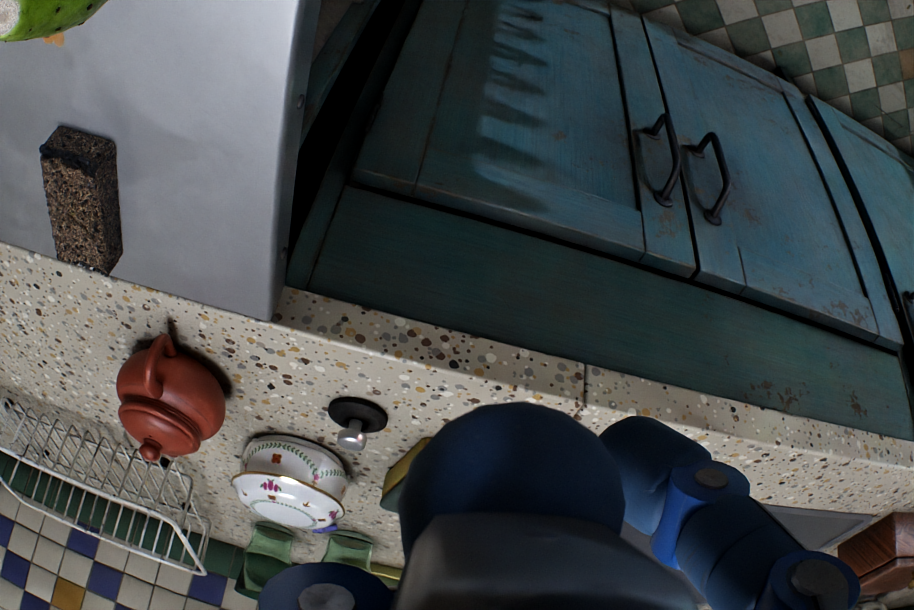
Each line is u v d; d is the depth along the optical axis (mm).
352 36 596
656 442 118
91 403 560
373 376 434
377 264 510
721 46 1050
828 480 482
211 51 257
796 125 866
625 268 576
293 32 248
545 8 856
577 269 559
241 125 288
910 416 561
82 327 452
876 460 457
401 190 557
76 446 631
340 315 424
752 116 828
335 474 520
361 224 532
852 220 731
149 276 387
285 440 520
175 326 426
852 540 587
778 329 582
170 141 300
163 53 259
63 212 319
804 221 696
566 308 529
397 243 528
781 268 613
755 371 539
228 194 324
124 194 333
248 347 431
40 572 713
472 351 432
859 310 614
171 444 427
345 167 569
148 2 237
